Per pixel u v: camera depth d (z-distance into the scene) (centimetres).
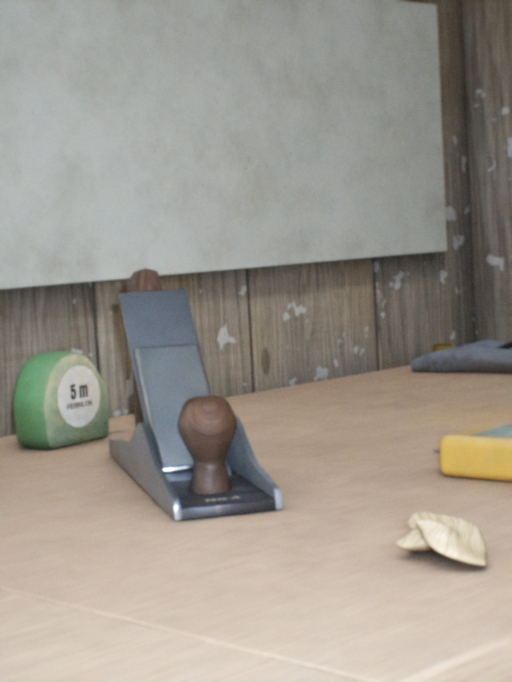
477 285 165.6
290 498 81.5
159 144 128.1
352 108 147.2
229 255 134.8
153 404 88.7
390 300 155.5
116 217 124.7
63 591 63.1
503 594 58.5
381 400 123.3
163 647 53.8
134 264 126.3
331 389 133.4
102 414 109.3
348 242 147.2
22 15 117.0
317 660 51.1
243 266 136.2
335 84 145.2
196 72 131.2
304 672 49.8
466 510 75.5
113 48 124.1
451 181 163.0
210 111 132.6
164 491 79.3
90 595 62.1
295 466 92.2
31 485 90.6
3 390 118.8
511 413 110.6
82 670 51.5
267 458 96.0
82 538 73.9
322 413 117.0
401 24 152.7
